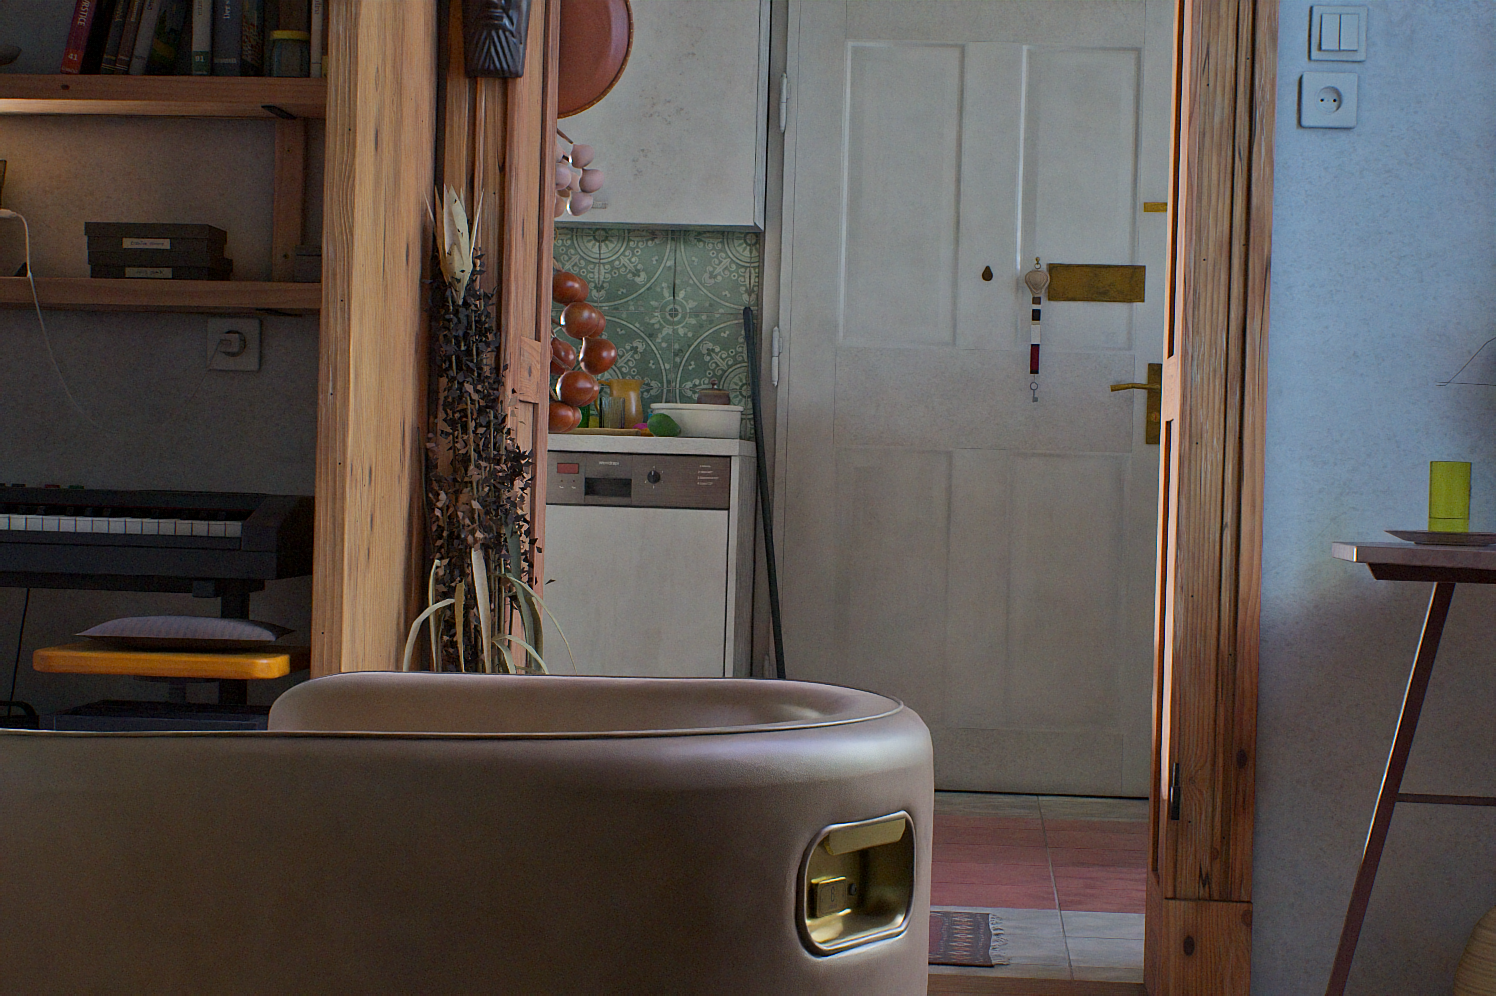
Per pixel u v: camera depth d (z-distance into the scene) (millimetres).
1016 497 7802
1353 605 4475
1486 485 4459
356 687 2174
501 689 2148
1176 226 4784
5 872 1561
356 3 3996
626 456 7318
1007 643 7805
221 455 4603
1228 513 4462
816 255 7828
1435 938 4469
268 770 1522
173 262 4432
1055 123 7783
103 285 4411
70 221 4619
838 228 7824
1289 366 4480
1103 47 7772
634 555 7322
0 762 1569
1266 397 4454
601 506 7330
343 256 3999
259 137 4595
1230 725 4470
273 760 1524
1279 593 4483
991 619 7800
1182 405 4464
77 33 4434
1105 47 7772
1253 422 4454
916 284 7813
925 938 1810
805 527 7835
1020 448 7792
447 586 4459
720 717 2046
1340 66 4471
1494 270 4456
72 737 1566
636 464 7316
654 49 7562
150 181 4609
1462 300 4460
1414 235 4465
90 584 4323
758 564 7861
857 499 7828
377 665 4236
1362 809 4475
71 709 4050
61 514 4301
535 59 4776
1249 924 4455
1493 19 4454
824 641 7833
